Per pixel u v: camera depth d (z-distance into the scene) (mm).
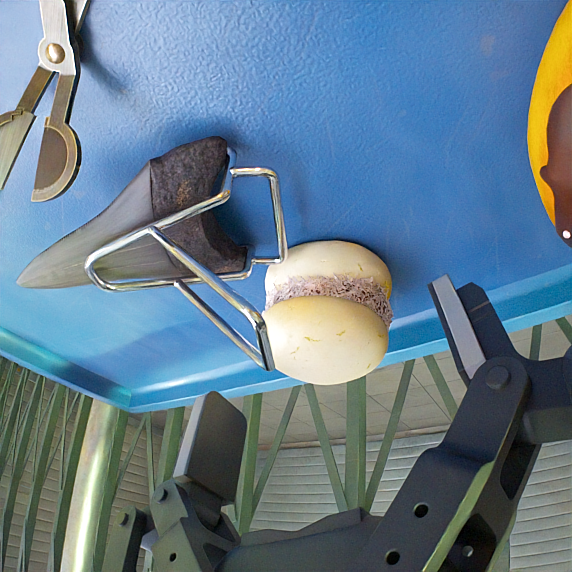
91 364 276
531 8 67
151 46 86
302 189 127
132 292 187
